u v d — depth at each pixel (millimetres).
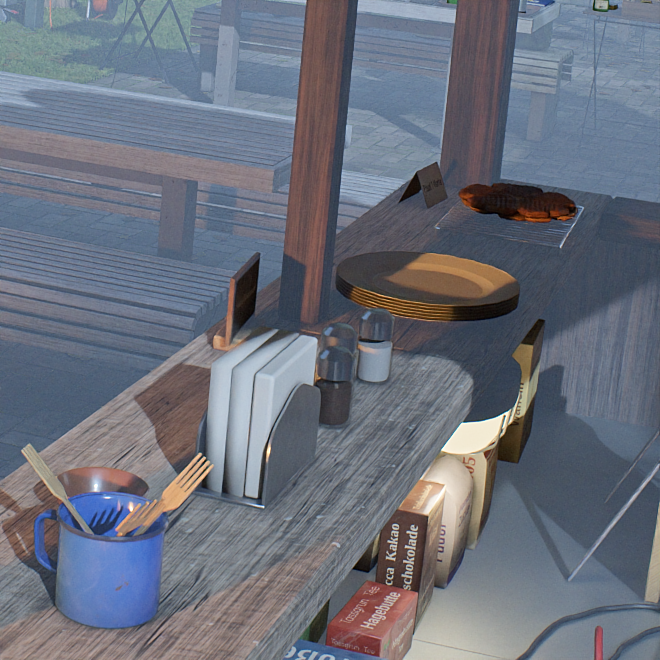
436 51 9751
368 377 1985
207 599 1445
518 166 9048
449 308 2192
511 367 2223
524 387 2730
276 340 1722
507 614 2239
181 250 5652
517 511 2567
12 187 6581
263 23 10069
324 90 2134
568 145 9636
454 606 2252
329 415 1843
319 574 1515
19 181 6568
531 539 2473
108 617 1373
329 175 2147
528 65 9600
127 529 1356
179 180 5623
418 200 2839
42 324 4974
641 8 9350
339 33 2119
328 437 1822
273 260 7022
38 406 5291
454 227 2693
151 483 1669
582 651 2151
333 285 2349
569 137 9865
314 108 2141
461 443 2123
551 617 2238
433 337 2170
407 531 2150
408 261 2383
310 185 2154
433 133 9665
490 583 2326
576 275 2959
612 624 2228
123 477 1595
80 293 4966
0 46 10977
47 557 1430
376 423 1872
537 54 9656
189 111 5867
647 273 2919
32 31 11590
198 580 1478
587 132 10020
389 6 8894
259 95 10284
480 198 2707
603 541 2481
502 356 2191
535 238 2598
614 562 2414
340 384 1857
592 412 2977
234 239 7287
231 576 1490
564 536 2490
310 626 2074
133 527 1358
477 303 2211
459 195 2736
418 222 2704
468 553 2414
